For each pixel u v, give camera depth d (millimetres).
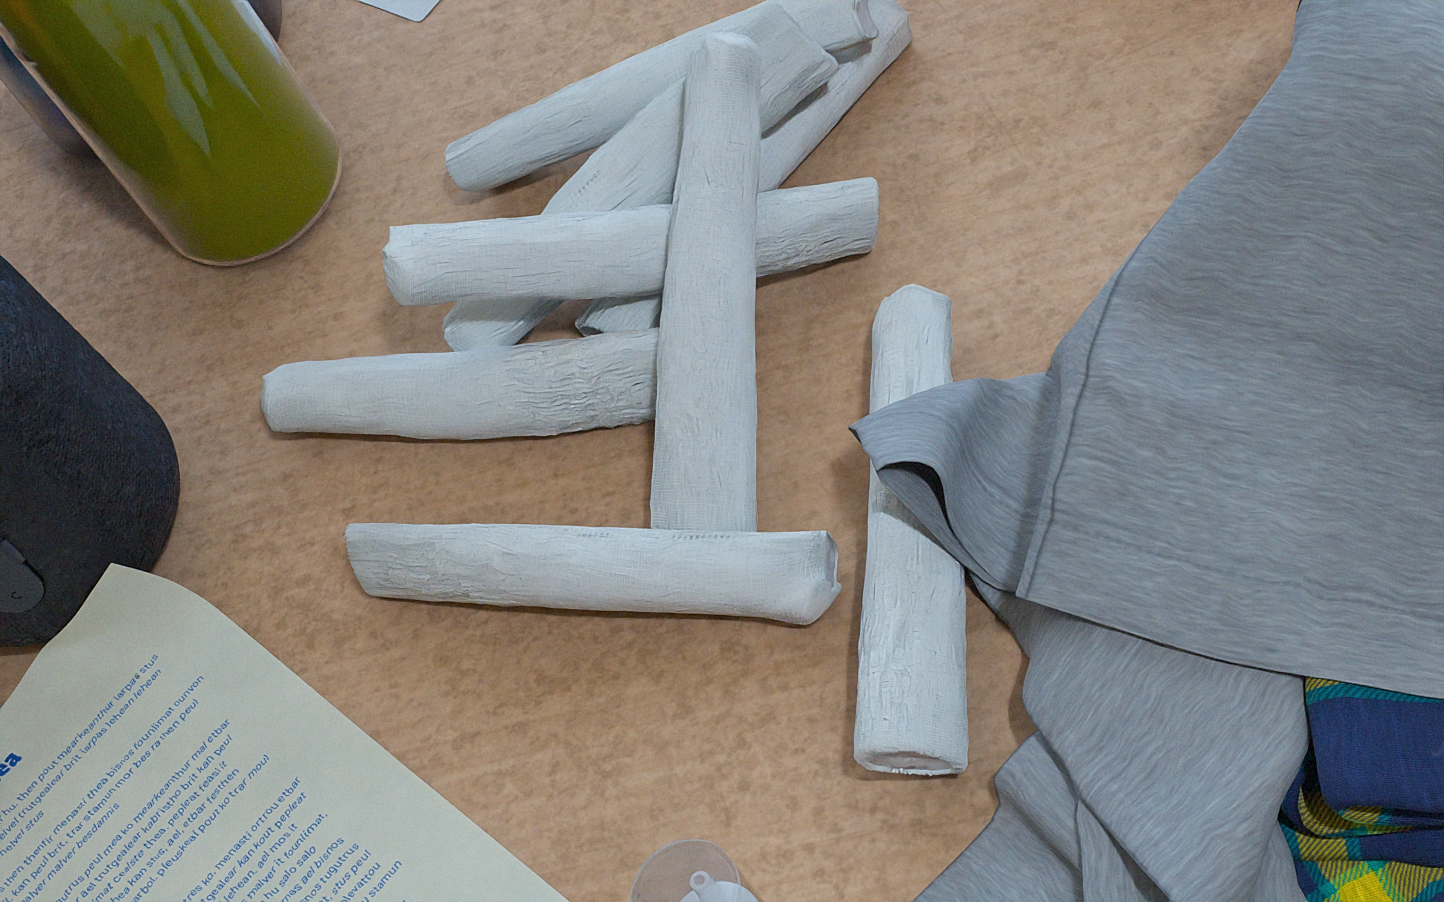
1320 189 512
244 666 653
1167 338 540
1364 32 506
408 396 662
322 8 802
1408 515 519
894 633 563
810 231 642
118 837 634
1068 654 540
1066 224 648
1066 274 638
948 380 610
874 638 566
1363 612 512
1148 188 646
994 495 591
